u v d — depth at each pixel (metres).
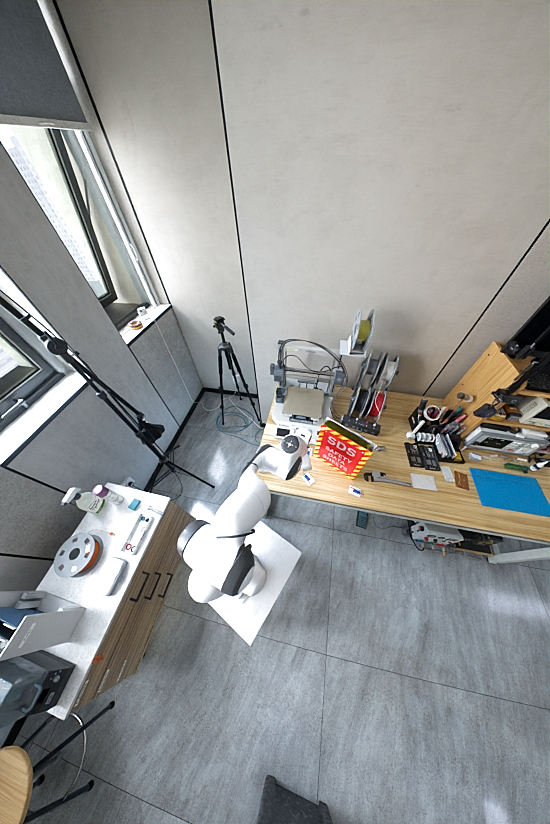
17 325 0.999
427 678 1.148
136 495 1.234
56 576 0.988
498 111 0.592
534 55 0.508
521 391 0.910
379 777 0.948
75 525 1.267
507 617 1.289
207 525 0.553
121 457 1.555
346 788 0.932
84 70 0.899
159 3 0.738
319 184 0.814
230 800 0.920
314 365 1.535
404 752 0.991
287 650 1.248
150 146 1.073
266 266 1.094
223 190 1.168
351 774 0.957
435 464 1.163
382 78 0.596
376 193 0.800
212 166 1.096
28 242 0.860
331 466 1.179
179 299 1.767
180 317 1.905
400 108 0.632
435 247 0.887
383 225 0.870
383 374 1.236
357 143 0.710
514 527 0.958
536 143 0.619
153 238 1.433
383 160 0.728
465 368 1.294
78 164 1.152
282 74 0.626
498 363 1.026
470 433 1.195
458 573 1.450
